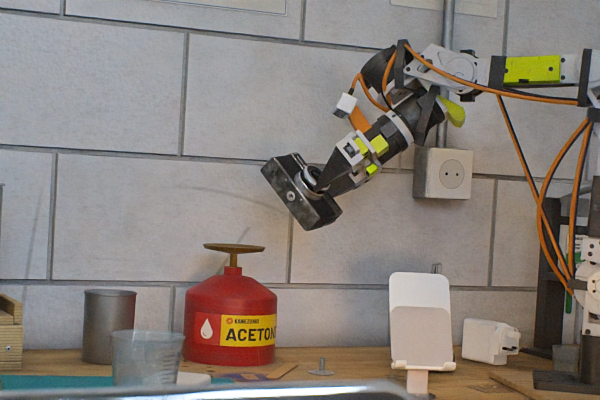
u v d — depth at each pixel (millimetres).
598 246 1673
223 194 1957
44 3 1818
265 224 1992
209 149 1943
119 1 1866
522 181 2201
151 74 1895
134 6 1877
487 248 2178
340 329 2062
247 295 1786
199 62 1927
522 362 1988
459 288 2166
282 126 1994
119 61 1872
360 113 1787
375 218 2078
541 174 2218
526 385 1695
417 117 1774
